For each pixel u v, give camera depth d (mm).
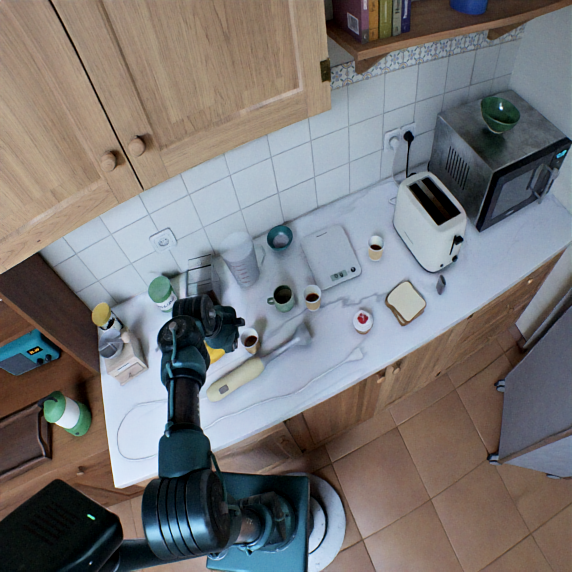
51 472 1000
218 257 1367
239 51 587
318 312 1189
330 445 1790
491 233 1248
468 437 1682
